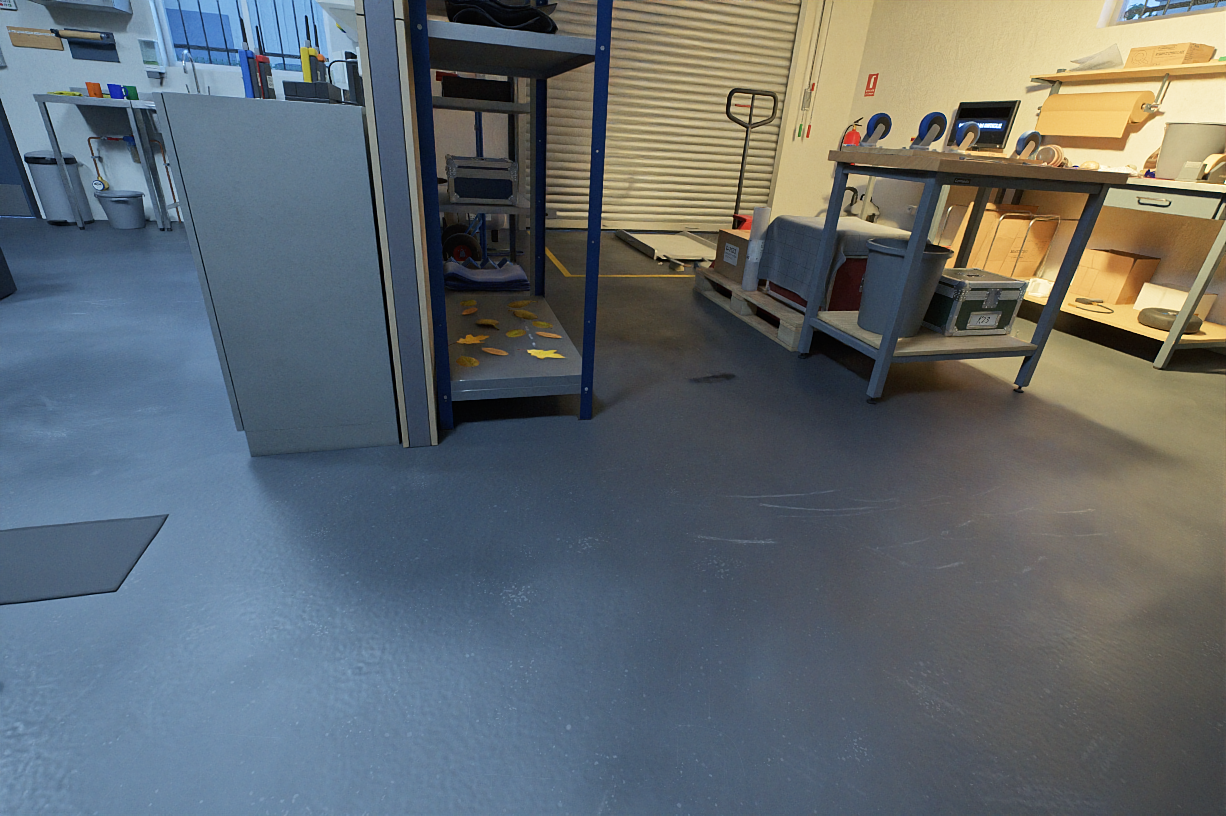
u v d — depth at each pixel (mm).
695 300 3520
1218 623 1265
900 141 5372
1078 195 3904
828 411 2157
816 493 1638
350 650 1052
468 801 831
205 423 1767
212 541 1291
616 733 941
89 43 4135
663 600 1219
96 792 807
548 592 1218
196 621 1088
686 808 842
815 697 1028
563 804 836
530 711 966
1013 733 988
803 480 1697
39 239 3845
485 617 1145
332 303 1501
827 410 2165
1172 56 3145
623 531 1423
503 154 5240
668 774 886
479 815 815
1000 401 2362
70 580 1155
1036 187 2017
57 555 1216
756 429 1981
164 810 793
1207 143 2835
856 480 1717
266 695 960
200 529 1324
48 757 845
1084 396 2478
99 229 4262
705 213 5973
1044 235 3948
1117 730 1006
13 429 1661
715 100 5506
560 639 1108
